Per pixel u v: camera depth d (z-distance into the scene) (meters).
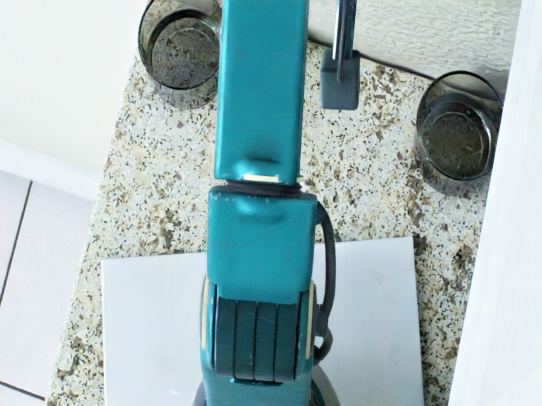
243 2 0.606
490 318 0.485
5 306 2.033
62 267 2.047
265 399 0.709
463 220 1.122
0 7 1.367
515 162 0.501
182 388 1.080
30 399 1.998
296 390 0.689
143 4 1.227
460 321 1.102
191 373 1.083
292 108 0.608
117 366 1.085
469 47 1.073
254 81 0.608
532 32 0.516
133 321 1.094
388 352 1.086
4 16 1.392
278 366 0.636
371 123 1.143
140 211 1.127
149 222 1.124
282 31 0.606
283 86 0.607
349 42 0.692
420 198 1.127
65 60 1.471
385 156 1.136
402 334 1.089
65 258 2.050
